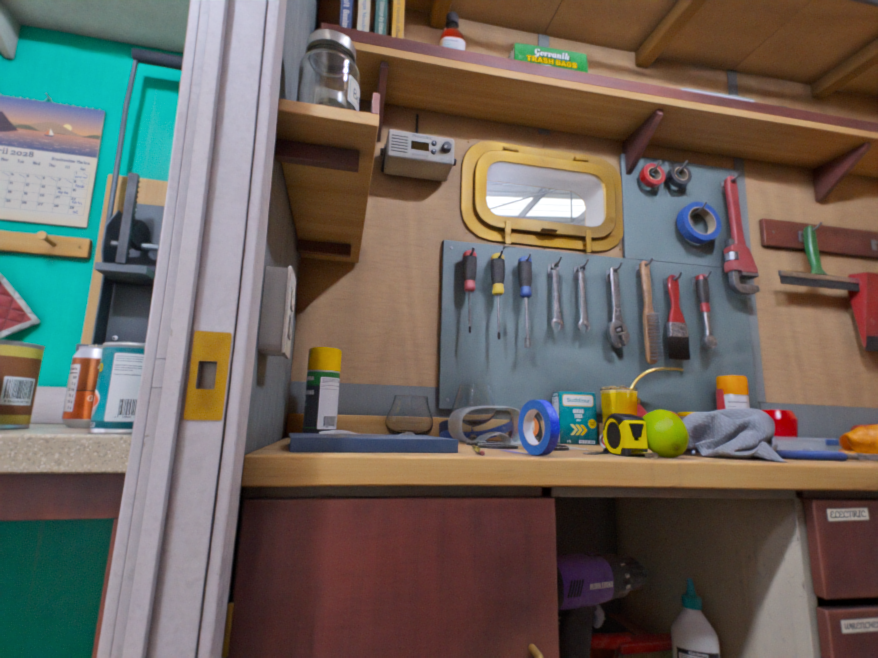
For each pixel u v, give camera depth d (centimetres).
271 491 56.9
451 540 58.3
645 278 121.9
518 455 64.2
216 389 44.3
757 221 138.5
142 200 102.9
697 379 124.0
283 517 54.9
